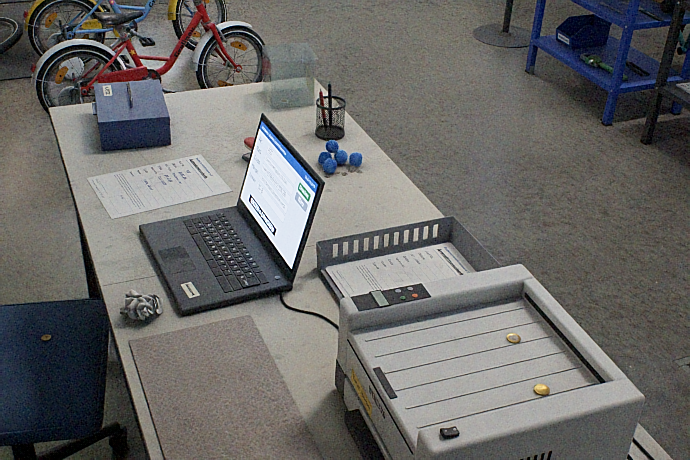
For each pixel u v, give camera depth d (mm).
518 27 5425
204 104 2500
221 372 1543
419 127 4174
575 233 3422
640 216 3554
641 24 4021
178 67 4676
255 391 1506
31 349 2021
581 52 4566
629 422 1267
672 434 2516
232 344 1608
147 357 1568
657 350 2834
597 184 3769
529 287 1472
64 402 1884
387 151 3948
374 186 2138
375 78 4663
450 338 1397
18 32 4593
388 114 4284
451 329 1417
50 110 2423
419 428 1226
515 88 4629
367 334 1397
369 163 2238
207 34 4069
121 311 1635
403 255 1873
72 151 2225
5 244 3190
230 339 1620
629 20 3982
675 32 3822
